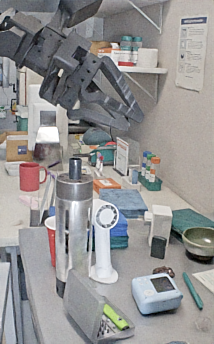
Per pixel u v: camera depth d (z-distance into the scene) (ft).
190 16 4.425
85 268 2.490
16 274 3.876
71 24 1.490
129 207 4.220
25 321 5.529
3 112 9.226
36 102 5.599
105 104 1.326
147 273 2.922
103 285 2.739
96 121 1.565
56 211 2.398
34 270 2.879
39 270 2.884
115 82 1.333
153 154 5.262
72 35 1.192
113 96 7.403
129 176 5.136
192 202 4.704
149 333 2.244
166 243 3.114
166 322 2.351
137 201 4.394
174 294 2.403
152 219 3.285
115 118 1.561
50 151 5.691
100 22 7.978
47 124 5.683
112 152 6.162
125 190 4.730
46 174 5.099
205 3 4.086
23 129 6.847
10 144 6.049
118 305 2.514
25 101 8.305
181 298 2.465
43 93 1.546
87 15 1.500
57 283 2.550
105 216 2.716
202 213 4.123
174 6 4.796
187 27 4.520
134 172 5.001
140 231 3.637
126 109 1.358
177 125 4.980
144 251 3.261
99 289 2.687
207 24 4.089
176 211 3.790
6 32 1.262
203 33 4.188
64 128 5.765
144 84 5.934
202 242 3.321
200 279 2.828
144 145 6.072
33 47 1.360
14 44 1.287
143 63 5.101
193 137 4.603
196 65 4.400
